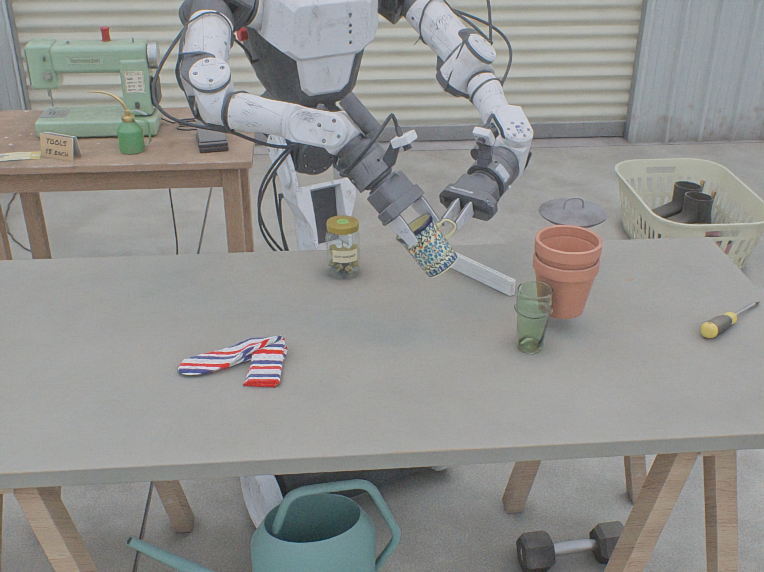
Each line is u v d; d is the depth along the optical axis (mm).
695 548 2349
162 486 2303
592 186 4472
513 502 2438
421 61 4810
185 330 1829
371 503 2486
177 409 1598
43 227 3310
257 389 1653
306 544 1985
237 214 2892
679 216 3882
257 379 1658
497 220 4113
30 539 2358
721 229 3474
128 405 1607
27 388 1650
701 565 2297
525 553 2231
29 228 3283
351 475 2379
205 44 1776
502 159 1829
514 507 2447
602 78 4954
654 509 1698
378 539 2368
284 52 1948
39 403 1610
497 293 1973
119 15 4569
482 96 1970
